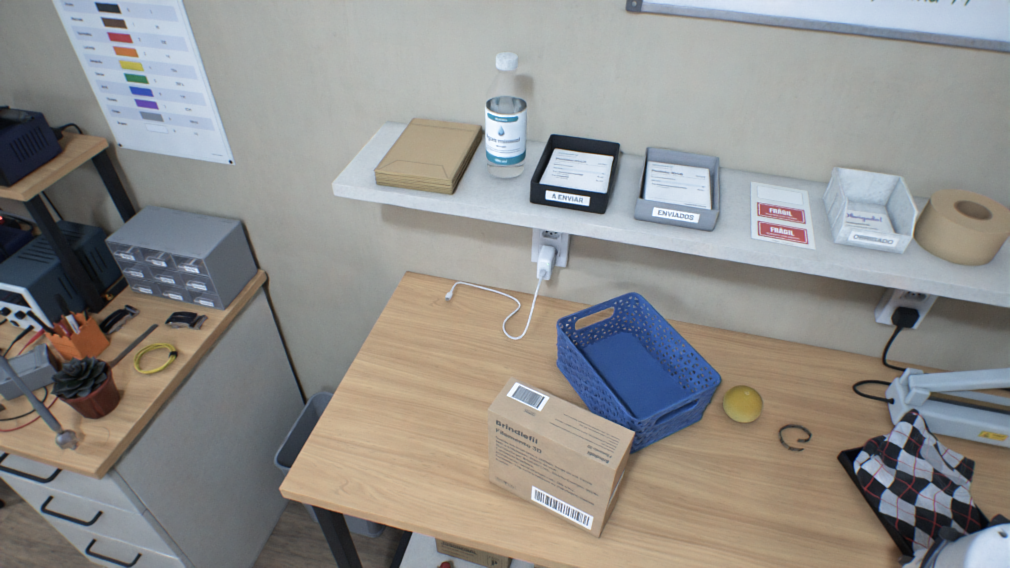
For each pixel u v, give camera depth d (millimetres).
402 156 1023
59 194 1584
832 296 1201
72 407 1174
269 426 1740
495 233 1307
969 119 922
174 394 1319
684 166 1036
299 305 1643
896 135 966
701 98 1005
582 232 953
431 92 1120
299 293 1609
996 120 913
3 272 1311
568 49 1005
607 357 1248
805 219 960
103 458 1143
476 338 1288
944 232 876
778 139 1018
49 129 1259
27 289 1278
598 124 1082
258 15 1100
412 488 1027
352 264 1483
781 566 940
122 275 1535
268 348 1663
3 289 1288
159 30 1166
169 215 1453
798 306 1237
